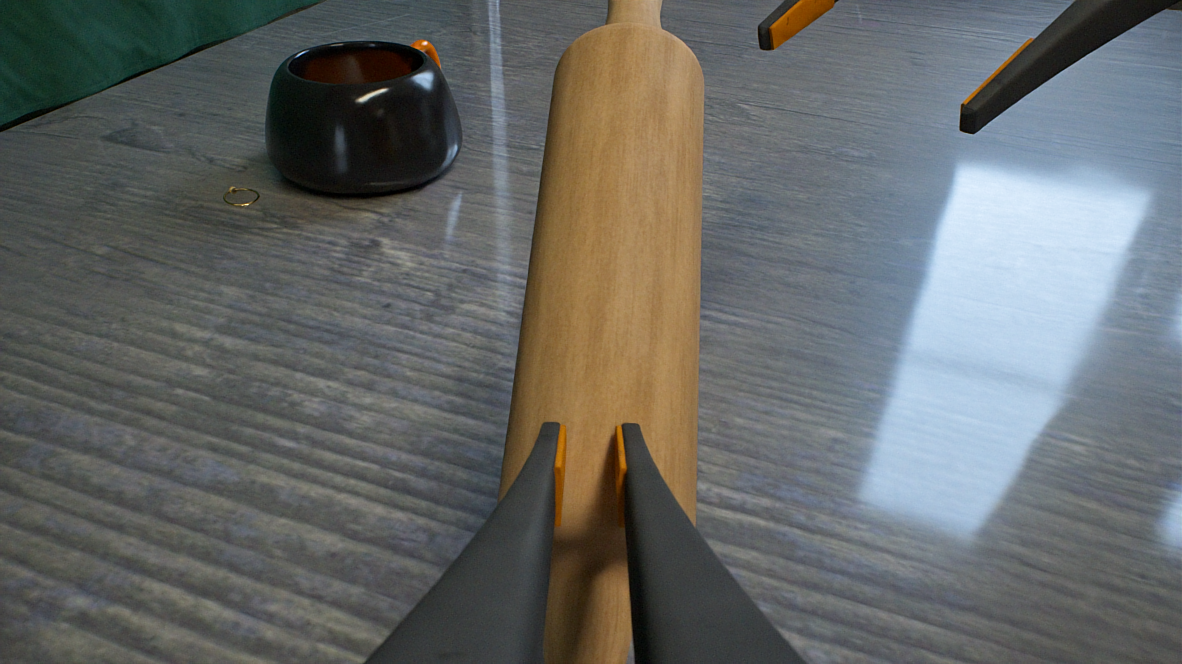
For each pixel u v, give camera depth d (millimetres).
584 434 169
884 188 524
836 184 528
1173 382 371
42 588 275
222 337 389
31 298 412
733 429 342
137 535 294
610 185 199
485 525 116
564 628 164
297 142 483
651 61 218
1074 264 452
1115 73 708
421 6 845
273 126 494
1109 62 731
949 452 333
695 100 224
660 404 176
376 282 428
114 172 528
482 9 839
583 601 165
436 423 343
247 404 351
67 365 370
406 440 335
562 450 152
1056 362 382
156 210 488
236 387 360
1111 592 280
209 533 295
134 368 369
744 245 464
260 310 407
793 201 508
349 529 297
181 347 382
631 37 221
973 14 849
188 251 451
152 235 464
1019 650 262
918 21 826
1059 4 885
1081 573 286
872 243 468
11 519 299
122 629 264
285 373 368
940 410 354
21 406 348
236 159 546
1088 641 265
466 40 756
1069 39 210
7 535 293
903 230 481
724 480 319
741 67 707
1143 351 390
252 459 325
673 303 189
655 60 219
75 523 298
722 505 309
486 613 91
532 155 557
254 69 686
